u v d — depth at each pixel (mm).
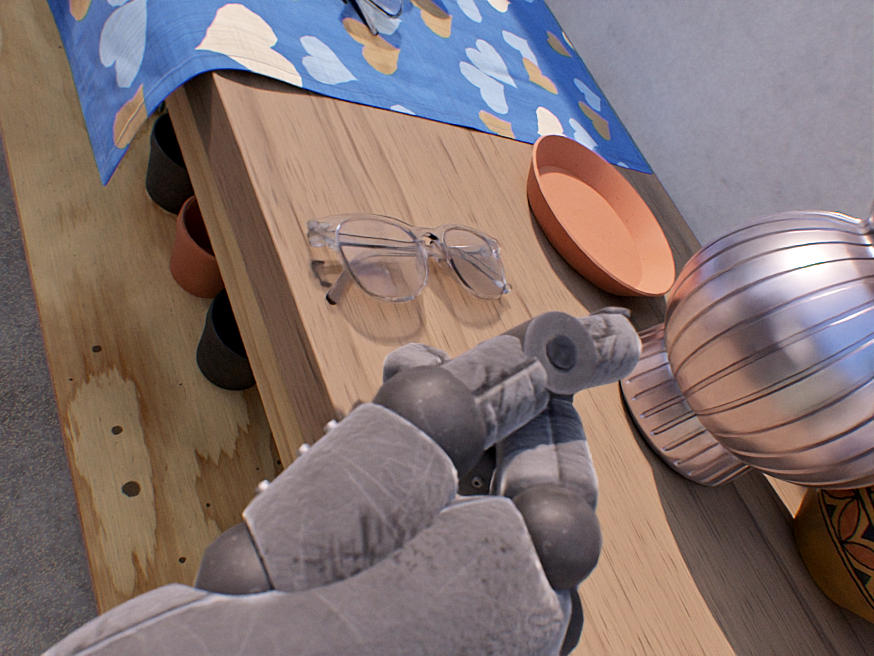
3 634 775
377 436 95
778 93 579
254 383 901
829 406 274
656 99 669
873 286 274
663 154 668
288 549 84
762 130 592
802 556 414
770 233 311
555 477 107
